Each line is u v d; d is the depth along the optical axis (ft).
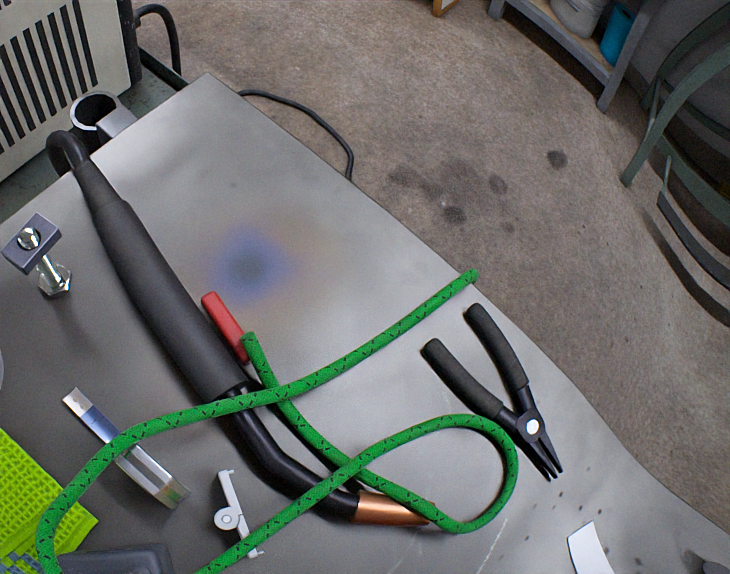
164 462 1.153
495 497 1.072
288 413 1.165
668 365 3.776
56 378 1.237
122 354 1.264
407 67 5.367
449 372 1.195
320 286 1.332
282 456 1.086
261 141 1.519
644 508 0.974
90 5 2.026
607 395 3.762
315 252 1.372
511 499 1.063
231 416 1.137
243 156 1.498
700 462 3.327
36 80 2.102
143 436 1.016
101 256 1.374
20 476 1.088
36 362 1.254
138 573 0.778
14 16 1.796
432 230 4.546
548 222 4.565
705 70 2.991
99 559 0.878
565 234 4.506
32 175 2.418
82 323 1.297
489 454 1.127
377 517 1.001
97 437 1.177
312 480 1.057
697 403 3.565
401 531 1.059
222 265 1.359
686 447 3.387
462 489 1.093
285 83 5.255
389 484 1.027
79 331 1.289
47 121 2.313
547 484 1.064
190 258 1.368
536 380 1.202
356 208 1.425
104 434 1.162
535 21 5.269
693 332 3.906
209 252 1.375
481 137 4.981
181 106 1.577
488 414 1.146
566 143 4.976
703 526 0.956
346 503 1.027
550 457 1.081
